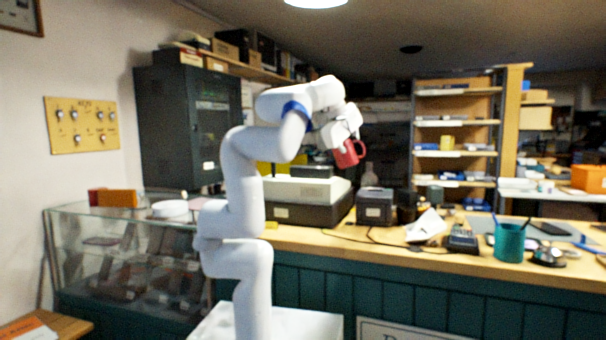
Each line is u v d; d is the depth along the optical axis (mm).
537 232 1114
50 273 1581
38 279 1532
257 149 689
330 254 1022
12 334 1302
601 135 5076
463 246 944
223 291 1235
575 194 2047
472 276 897
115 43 1867
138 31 2013
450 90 2197
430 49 4036
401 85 6273
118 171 1916
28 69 1462
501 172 2500
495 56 4494
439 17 2835
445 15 2785
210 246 722
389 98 6315
